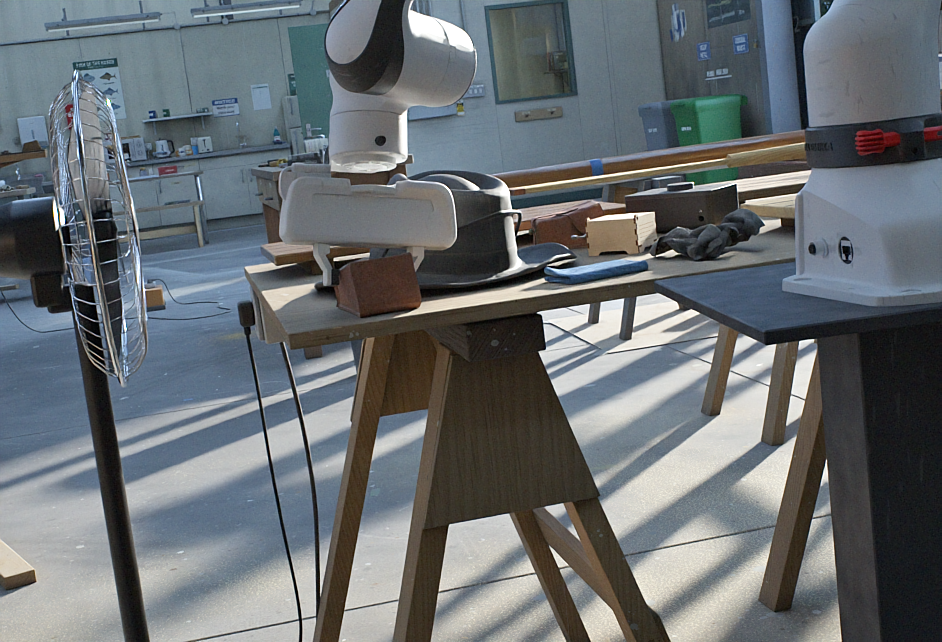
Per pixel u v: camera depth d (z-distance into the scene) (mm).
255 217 15046
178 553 3066
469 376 1503
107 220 1669
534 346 1445
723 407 3836
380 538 2995
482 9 12448
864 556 1155
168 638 2534
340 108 1444
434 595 1534
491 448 1520
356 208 1447
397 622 1579
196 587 2811
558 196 12833
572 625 2217
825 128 1101
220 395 4970
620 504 3032
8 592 2930
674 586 2486
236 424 4415
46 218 1630
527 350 1444
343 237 1436
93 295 1693
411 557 1557
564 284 1473
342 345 5801
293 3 14885
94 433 1712
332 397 4675
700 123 10901
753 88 11037
